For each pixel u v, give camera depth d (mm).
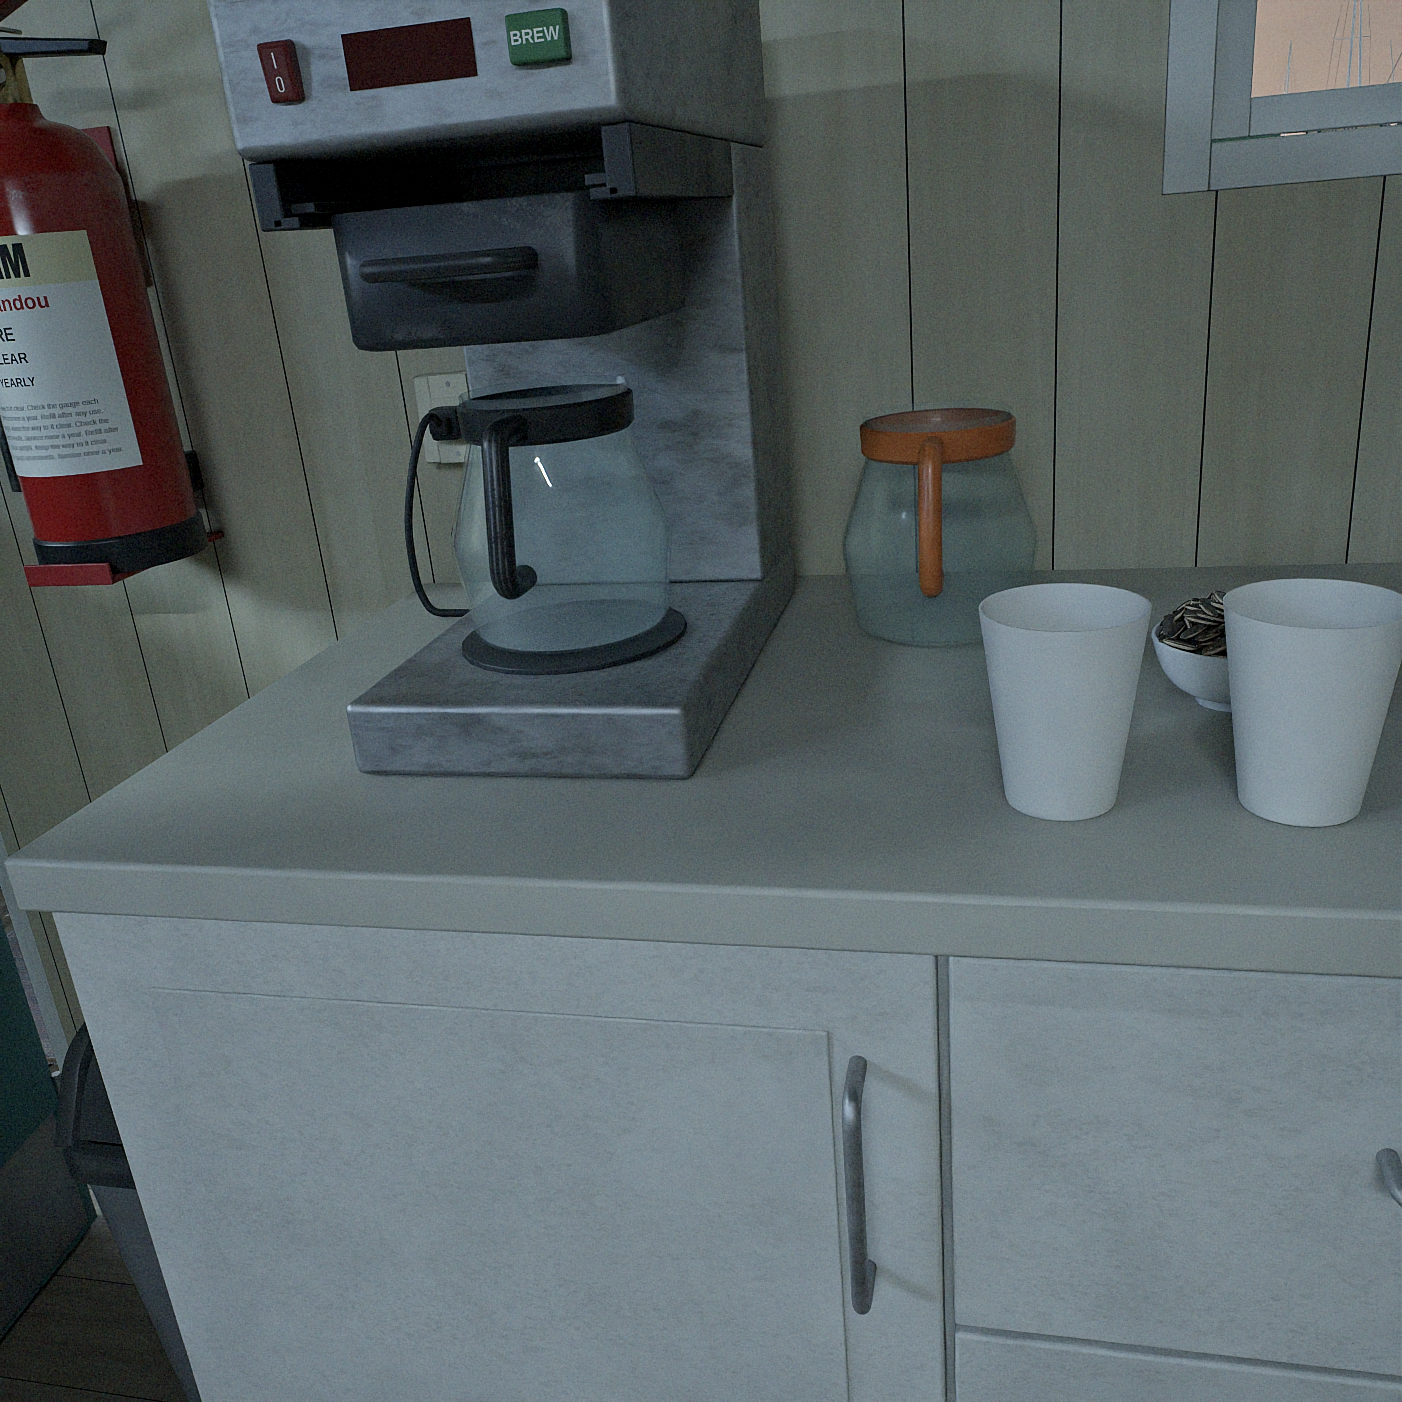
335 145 656
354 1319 830
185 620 1347
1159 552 1097
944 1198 716
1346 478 1042
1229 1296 673
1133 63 968
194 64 1128
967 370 1077
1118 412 1062
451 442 1175
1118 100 979
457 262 645
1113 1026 628
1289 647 594
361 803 760
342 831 725
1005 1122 664
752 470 933
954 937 607
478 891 660
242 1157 797
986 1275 704
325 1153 780
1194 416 1050
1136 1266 679
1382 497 1041
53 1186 1638
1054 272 1034
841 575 1147
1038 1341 715
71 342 1084
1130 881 599
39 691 1425
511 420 746
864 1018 659
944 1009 670
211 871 696
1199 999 613
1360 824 632
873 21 997
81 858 720
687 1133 710
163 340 1233
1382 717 612
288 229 687
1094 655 614
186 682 1376
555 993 698
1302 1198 641
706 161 785
